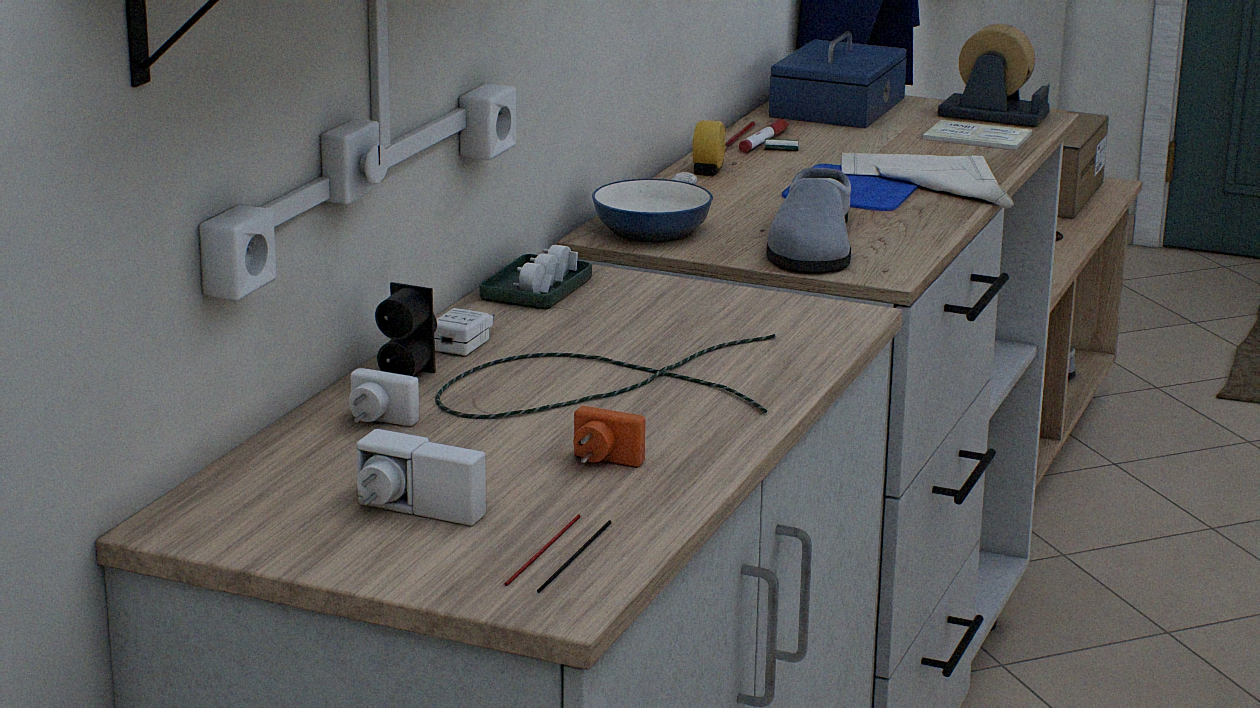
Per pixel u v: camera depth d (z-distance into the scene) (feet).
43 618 6.293
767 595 7.448
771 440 7.209
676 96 10.246
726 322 8.243
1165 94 17.846
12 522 6.096
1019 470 11.810
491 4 8.346
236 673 6.461
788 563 7.620
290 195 7.150
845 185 9.254
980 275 9.469
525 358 7.873
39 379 6.114
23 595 6.190
